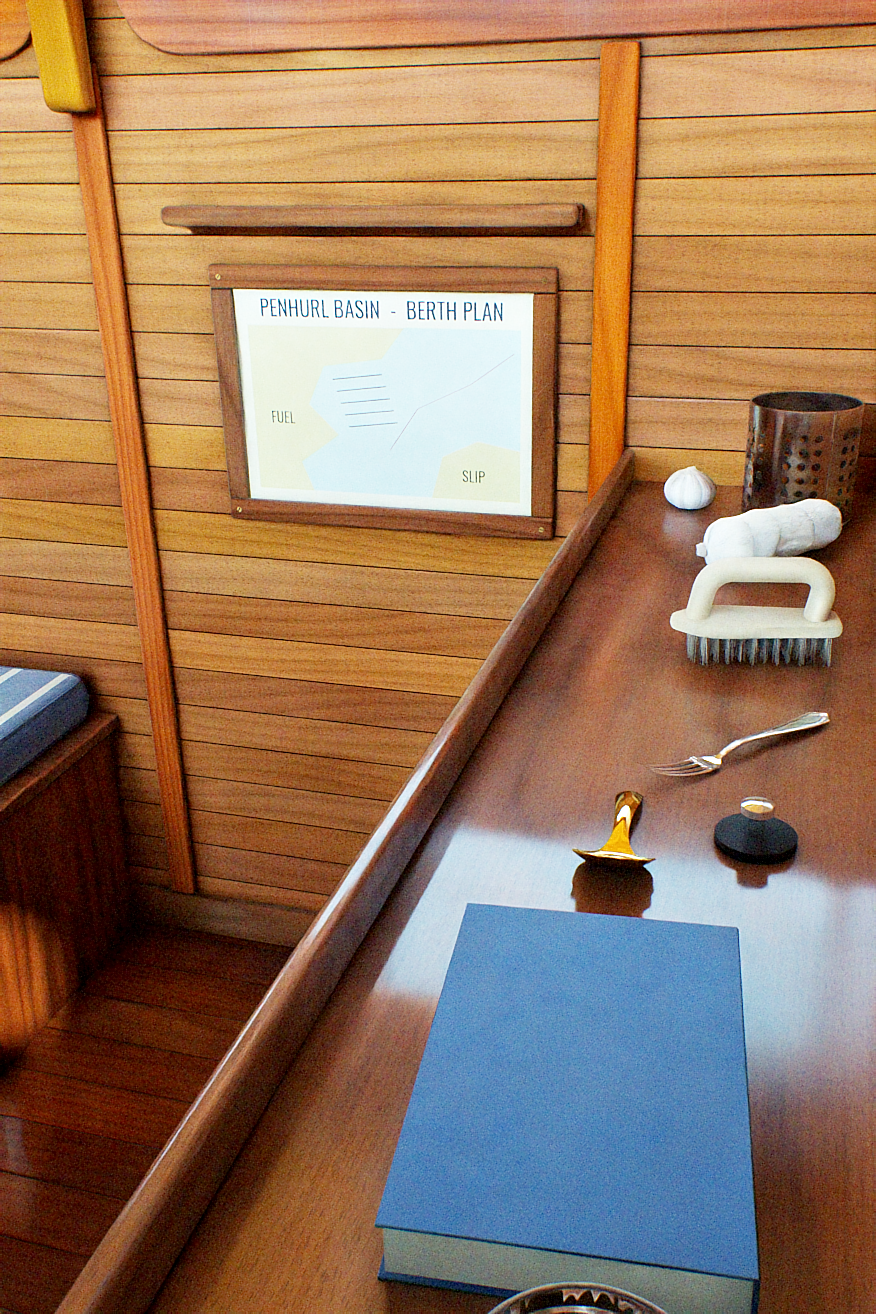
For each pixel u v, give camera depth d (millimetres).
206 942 2075
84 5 1571
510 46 1446
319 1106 571
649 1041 565
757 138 1409
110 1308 443
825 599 999
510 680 979
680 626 1022
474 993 598
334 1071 592
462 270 1544
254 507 1757
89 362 1763
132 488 1805
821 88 1373
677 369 1531
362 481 1704
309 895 2023
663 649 1058
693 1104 528
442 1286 481
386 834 712
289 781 1946
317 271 1598
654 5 1376
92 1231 1539
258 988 1961
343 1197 523
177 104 1585
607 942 633
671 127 1430
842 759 870
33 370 1794
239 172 1595
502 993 598
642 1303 325
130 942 2081
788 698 963
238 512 1768
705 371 1523
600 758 878
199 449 1765
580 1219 475
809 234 1431
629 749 890
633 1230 470
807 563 995
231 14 1509
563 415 1594
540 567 1684
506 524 1657
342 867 1981
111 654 1950
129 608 1906
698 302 1494
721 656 1042
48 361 1781
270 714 1907
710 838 777
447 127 1501
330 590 1792
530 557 1683
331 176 1563
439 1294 479
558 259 1522
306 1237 505
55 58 1536
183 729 1966
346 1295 480
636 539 1341
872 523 1375
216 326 1668
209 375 1717
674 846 769
